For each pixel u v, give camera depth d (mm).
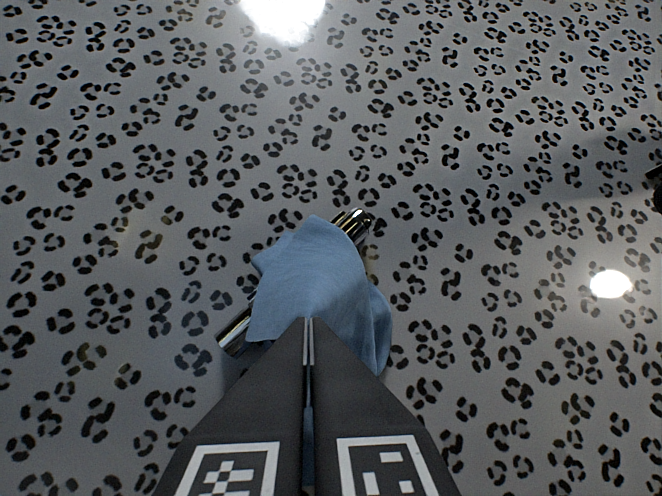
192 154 304
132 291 263
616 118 370
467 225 311
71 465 225
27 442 227
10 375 237
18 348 243
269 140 316
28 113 299
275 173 307
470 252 303
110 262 268
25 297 254
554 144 350
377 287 284
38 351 244
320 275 187
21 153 288
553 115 362
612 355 287
